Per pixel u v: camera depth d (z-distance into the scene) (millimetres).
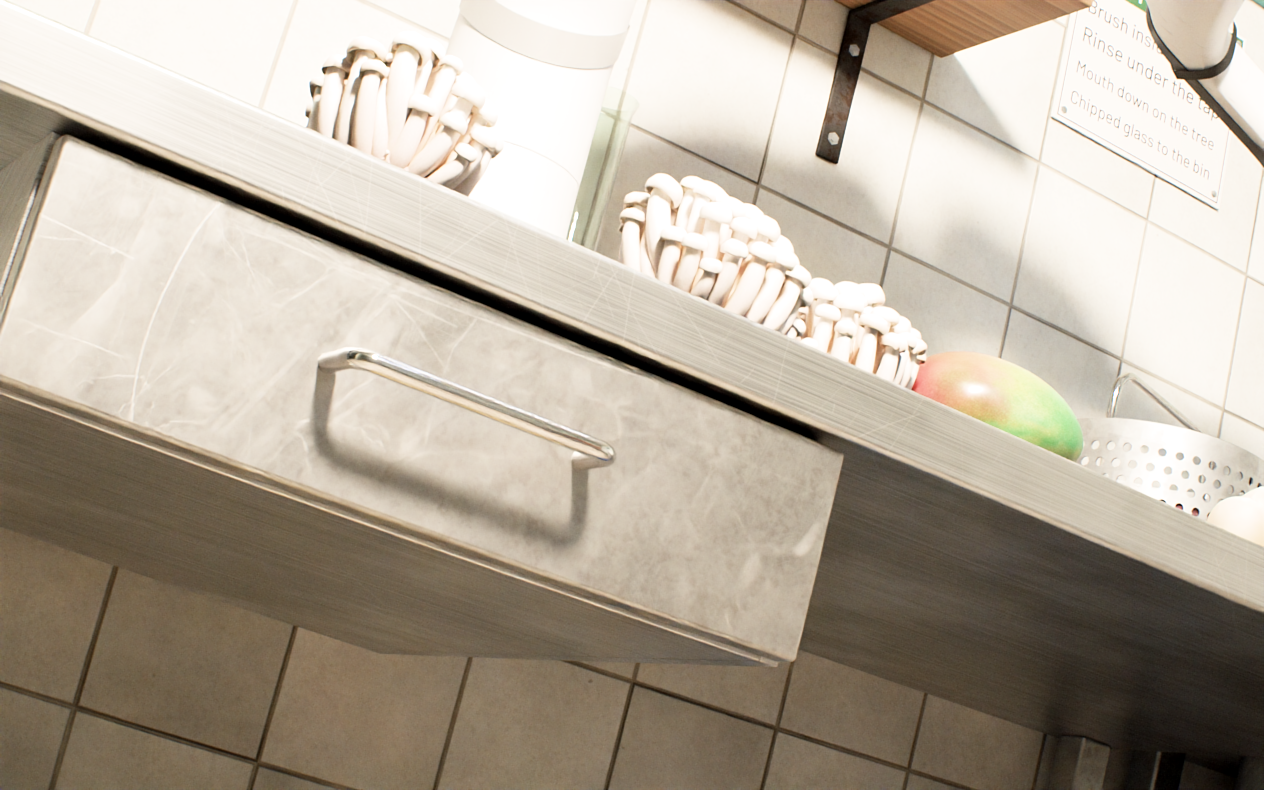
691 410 1095
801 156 1921
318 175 991
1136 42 2147
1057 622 1466
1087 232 2092
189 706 1583
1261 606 1281
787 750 1852
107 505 1187
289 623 1528
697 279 1160
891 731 1911
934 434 1161
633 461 1074
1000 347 2019
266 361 980
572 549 1052
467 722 1700
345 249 1006
